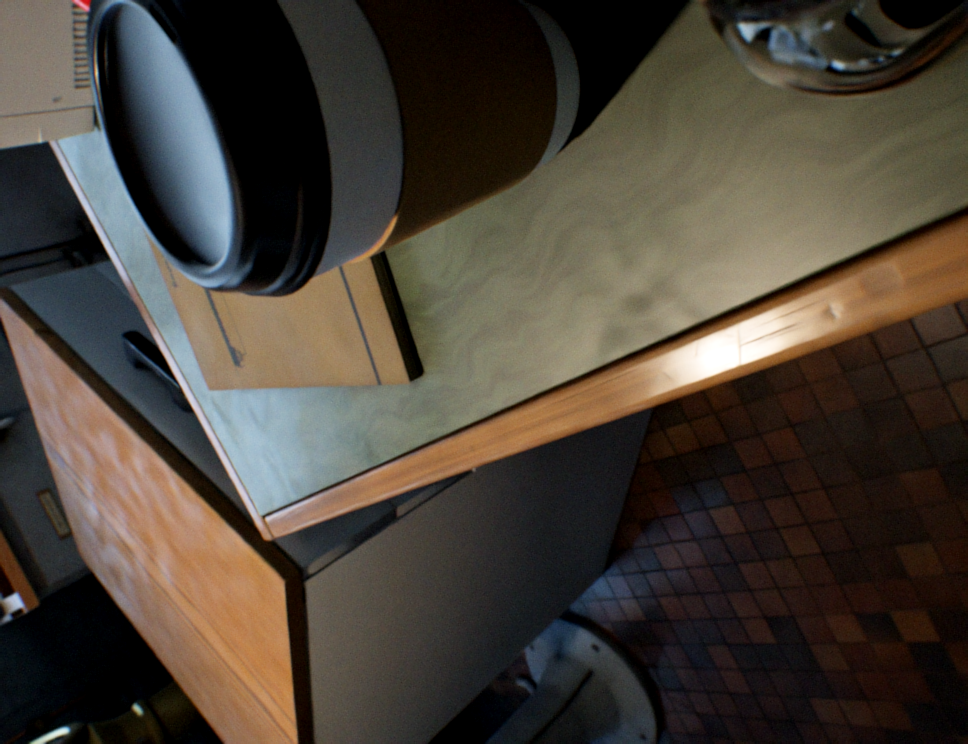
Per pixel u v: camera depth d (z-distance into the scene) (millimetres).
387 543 807
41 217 1723
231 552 774
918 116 139
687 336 195
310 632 775
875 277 156
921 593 1070
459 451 288
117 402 900
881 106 143
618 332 209
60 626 2063
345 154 126
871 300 159
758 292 175
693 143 173
